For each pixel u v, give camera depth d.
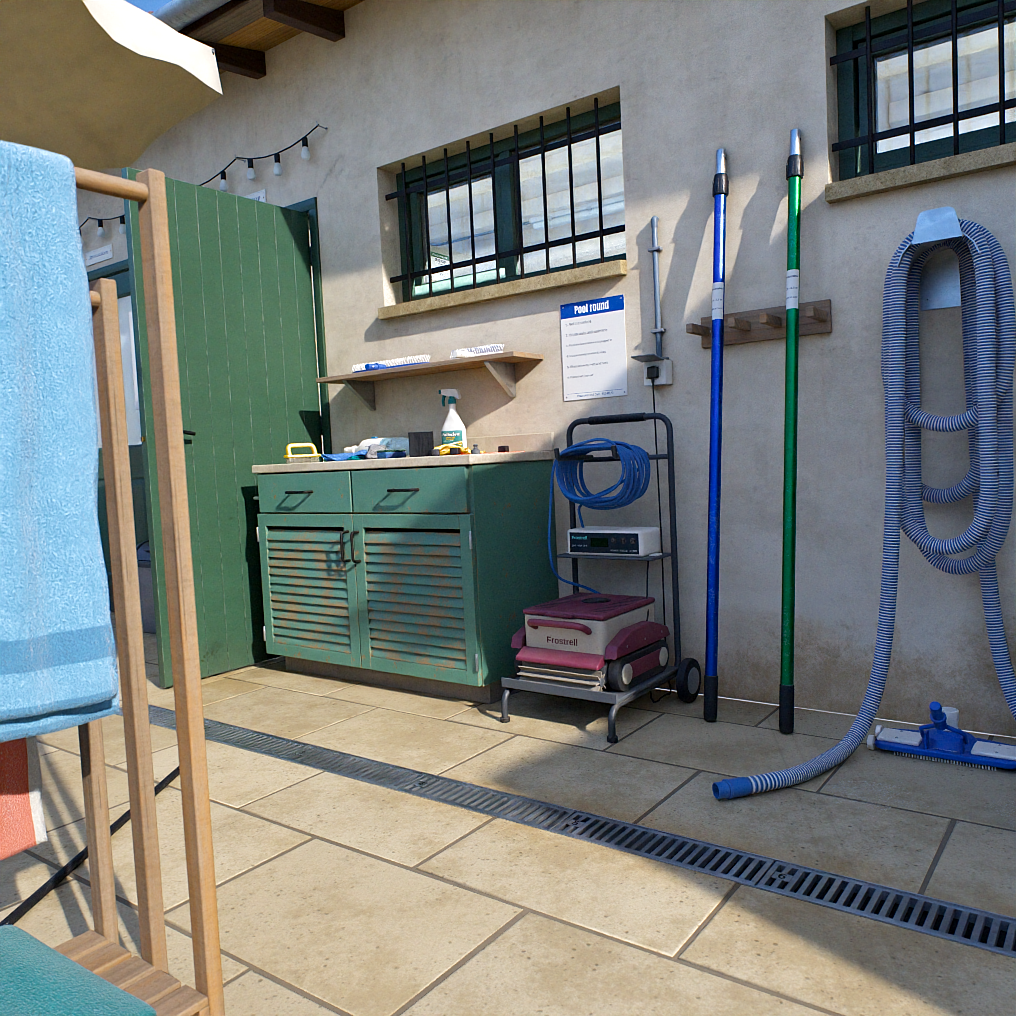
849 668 2.663
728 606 2.886
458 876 1.762
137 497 5.047
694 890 1.662
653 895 1.650
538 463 3.183
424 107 3.504
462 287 3.611
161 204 1.124
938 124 2.440
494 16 3.264
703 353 2.868
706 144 2.805
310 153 3.928
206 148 4.385
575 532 2.958
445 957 1.482
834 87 2.642
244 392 3.678
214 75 2.299
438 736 2.660
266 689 3.322
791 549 2.538
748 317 2.747
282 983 1.431
